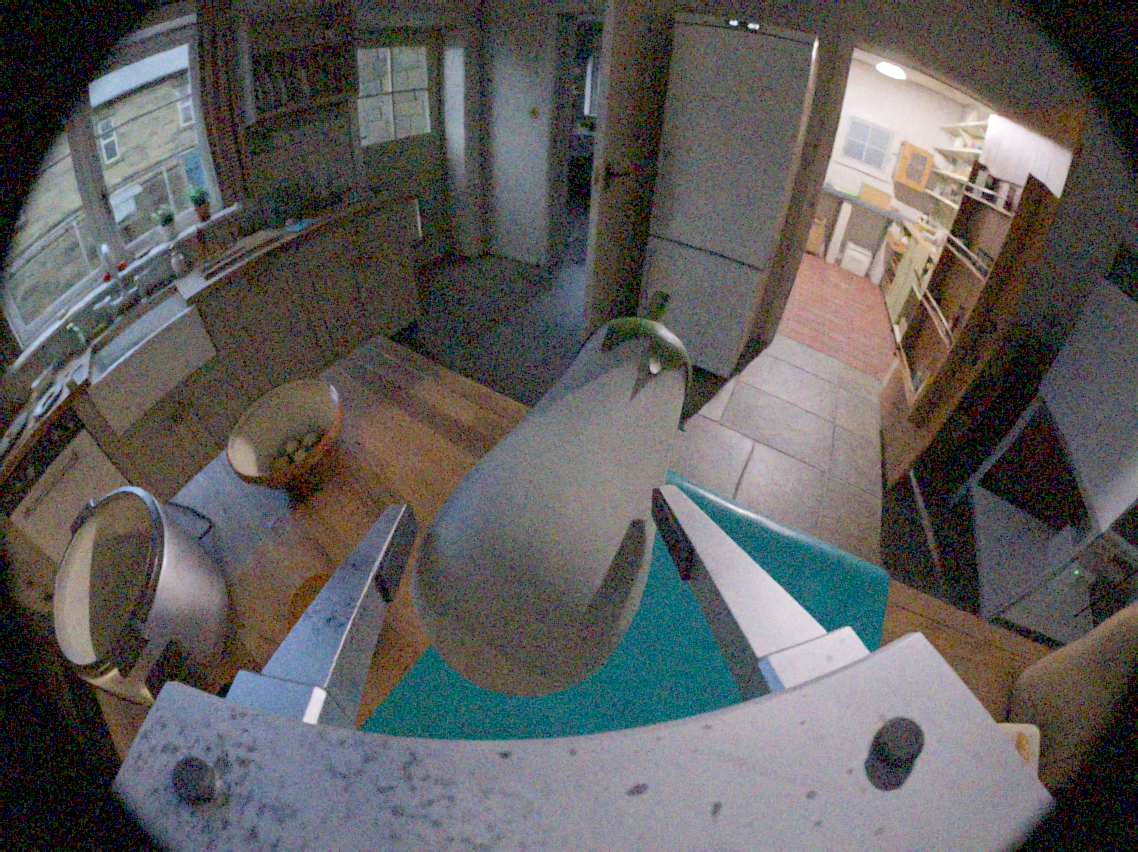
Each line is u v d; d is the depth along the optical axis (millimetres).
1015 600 833
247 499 473
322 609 69
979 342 1124
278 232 1409
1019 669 301
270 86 994
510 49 2003
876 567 473
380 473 540
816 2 1047
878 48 1047
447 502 120
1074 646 195
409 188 2580
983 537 1223
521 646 93
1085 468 656
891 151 3069
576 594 99
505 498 109
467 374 2123
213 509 448
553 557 100
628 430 133
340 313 1769
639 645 401
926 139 2710
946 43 797
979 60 735
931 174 2930
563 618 96
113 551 261
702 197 1606
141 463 968
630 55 1258
